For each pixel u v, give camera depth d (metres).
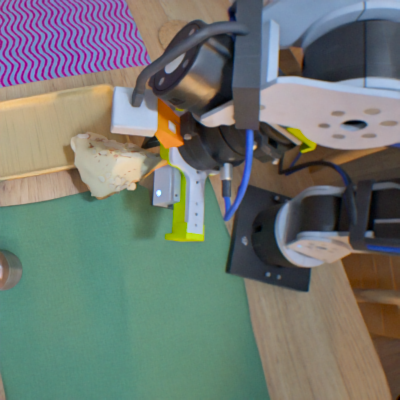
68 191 0.492
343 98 0.133
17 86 0.552
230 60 0.187
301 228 0.320
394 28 0.129
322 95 0.137
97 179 0.384
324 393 0.368
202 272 0.439
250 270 0.417
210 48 0.180
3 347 0.433
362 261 0.907
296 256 0.354
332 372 0.375
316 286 0.412
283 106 0.158
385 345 0.952
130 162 0.364
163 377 0.400
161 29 0.560
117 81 0.541
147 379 0.402
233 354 0.398
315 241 0.300
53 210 0.485
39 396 0.408
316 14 0.159
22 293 0.454
